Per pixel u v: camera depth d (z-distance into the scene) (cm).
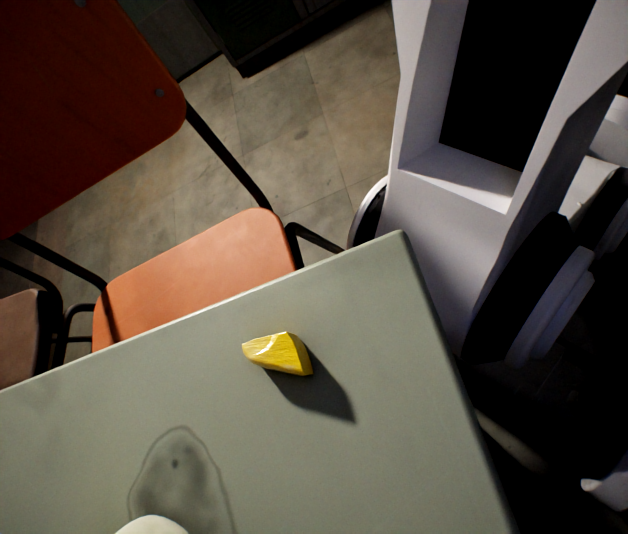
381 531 14.6
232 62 139.4
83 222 157.2
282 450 17.2
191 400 19.9
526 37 23.9
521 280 27.7
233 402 18.9
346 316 18.1
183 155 145.9
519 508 71.4
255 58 141.2
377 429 15.9
